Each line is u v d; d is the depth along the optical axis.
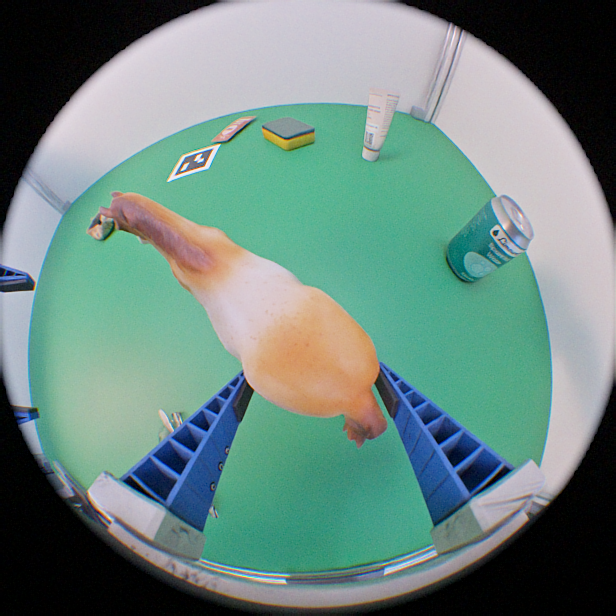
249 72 0.239
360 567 0.088
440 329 0.192
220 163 0.276
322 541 0.117
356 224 0.229
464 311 0.197
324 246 0.220
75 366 0.171
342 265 0.213
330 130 0.304
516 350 0.179
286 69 0.248
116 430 0.151
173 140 0.337
